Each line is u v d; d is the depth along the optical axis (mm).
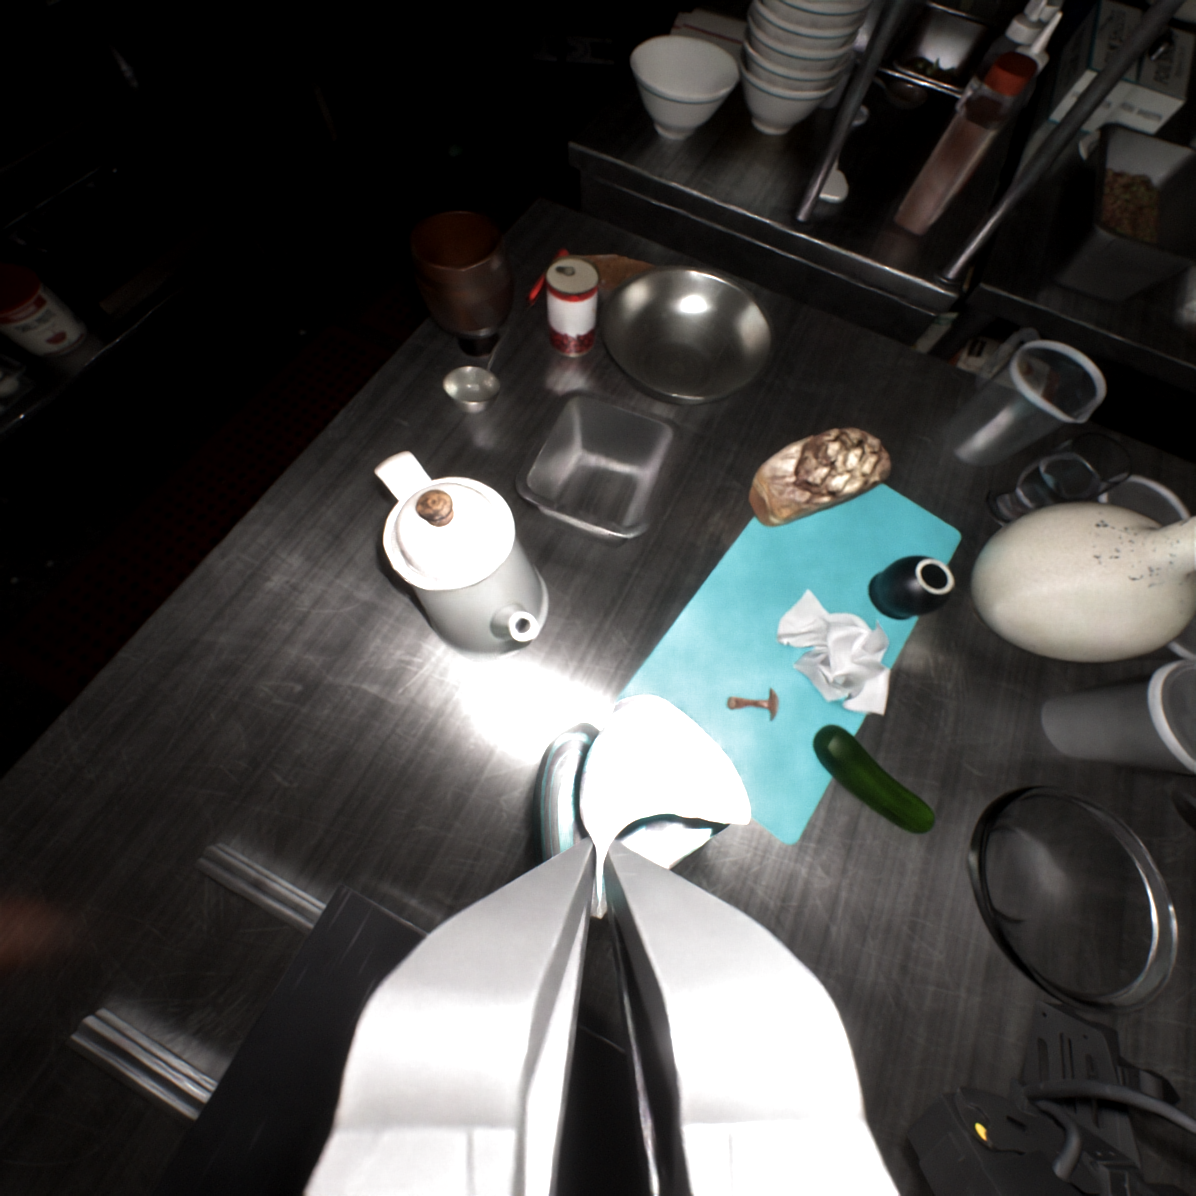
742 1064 51
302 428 1633
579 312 655
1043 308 779
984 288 792
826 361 759
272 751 510
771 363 750
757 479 594
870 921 490
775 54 772
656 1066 78
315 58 1679
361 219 2027
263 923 457
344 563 590
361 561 592
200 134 1489
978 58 1038
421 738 524
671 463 554
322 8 1598
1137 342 763
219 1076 417
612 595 597
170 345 1733
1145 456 732
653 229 914
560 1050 81
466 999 55
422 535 351
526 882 91
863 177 870
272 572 580
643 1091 75
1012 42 1086
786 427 708
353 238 1984
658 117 834
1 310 1301
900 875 507
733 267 905
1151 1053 466
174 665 535
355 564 590
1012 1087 310
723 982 58
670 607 597
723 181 840
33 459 1541
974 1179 271
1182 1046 470
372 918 443
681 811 135
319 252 1944
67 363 1449
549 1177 67
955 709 574
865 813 526
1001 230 842
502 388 699
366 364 1749
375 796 502
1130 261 716
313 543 596
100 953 442
